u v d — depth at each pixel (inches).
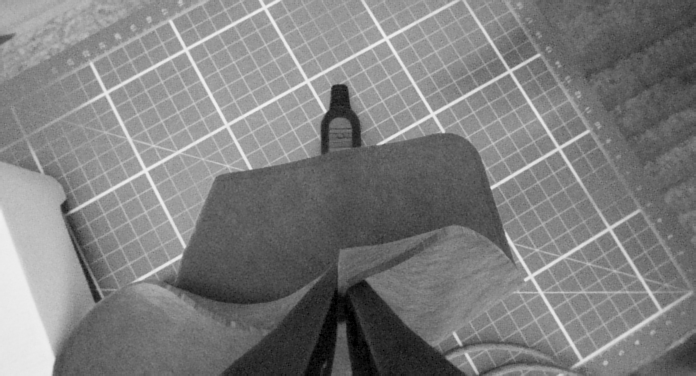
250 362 2.96
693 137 8.81
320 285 4.24
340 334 7.41
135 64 8.84
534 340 8.21
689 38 9.07
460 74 8.84
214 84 8.79
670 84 8.95
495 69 8.86
